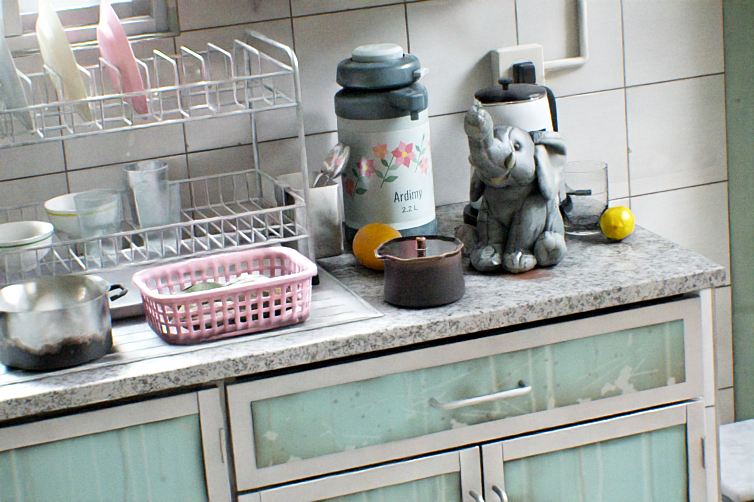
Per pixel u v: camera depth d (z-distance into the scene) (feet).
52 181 10.278
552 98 10.777
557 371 9.390
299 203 9.858
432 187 10.366
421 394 9.173
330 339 8.902
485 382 9.272
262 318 9.017
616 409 9.555
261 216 10.470
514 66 10.854
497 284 9.519
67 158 10.275
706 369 9.755
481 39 10.909
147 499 8.851
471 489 9.387
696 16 11.328
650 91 11.341
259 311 9.000
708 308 9.676
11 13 10.115
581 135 11.257
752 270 11.893
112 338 8.965
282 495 9.057
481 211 9.771
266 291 9.066
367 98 10.063
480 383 9.264
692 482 9.804
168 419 8.795
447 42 10.844
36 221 10.298
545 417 9.431
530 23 10.987
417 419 9.196
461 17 10.838
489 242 9.737
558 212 9.867
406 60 10.122
